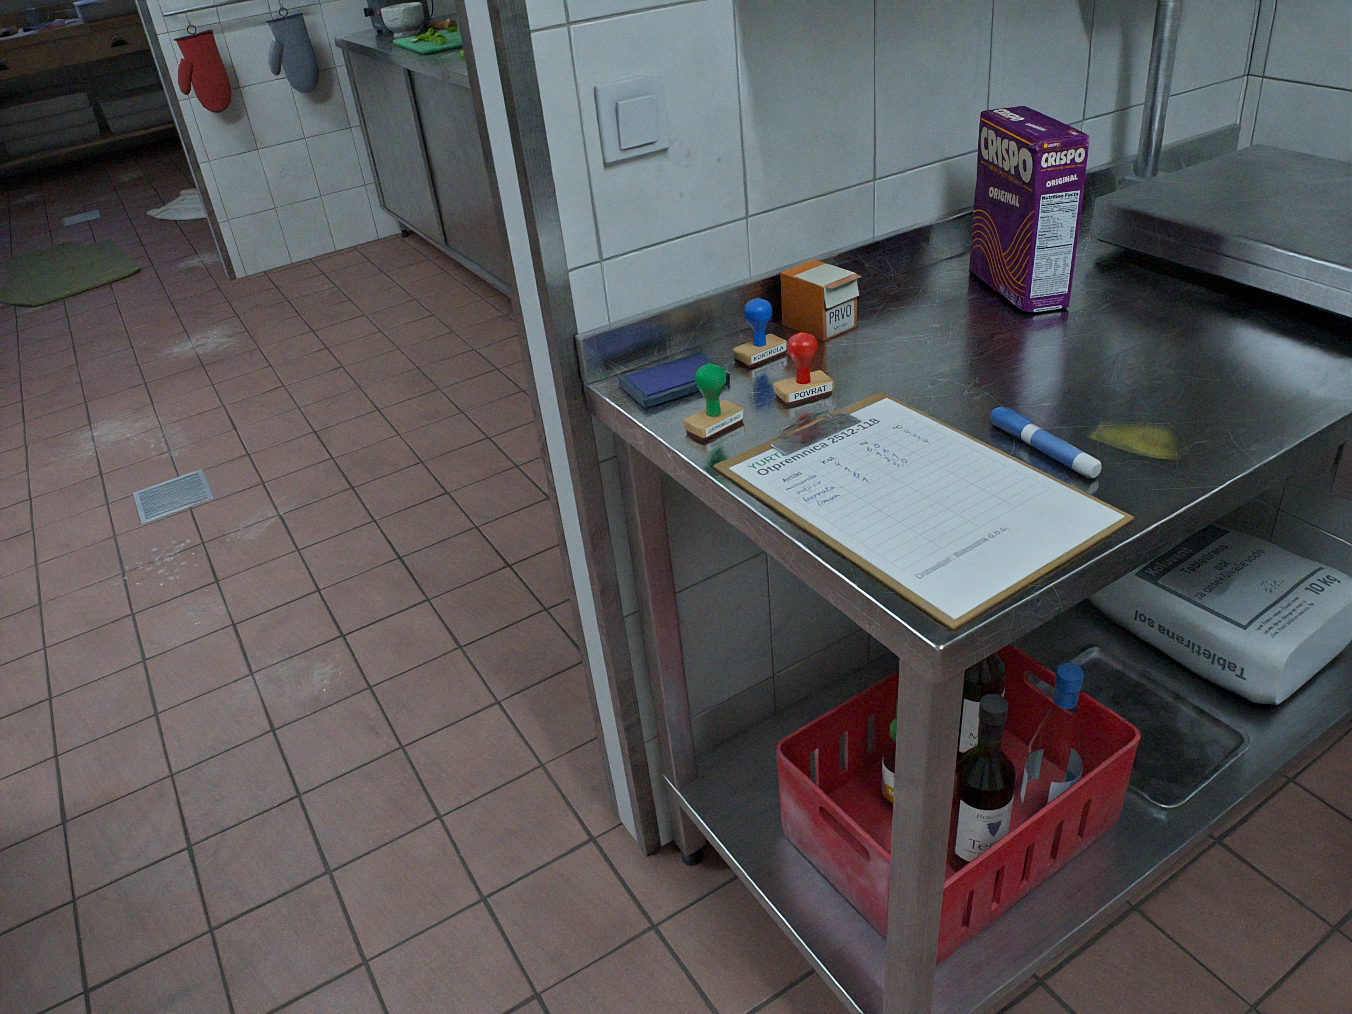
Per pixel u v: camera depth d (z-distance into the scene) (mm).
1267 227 1196
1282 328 1145
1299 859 1544
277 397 3306
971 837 1298
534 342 1227
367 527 2599
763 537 941
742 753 1586
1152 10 1444
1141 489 908
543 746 1909
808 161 1239
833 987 1265
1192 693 1593
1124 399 1044
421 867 1702
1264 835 1588
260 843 1772
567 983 1500
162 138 7140
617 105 1058
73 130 6352
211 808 1850
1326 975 1383
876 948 1287
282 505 2730
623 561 1365
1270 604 1559
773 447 1016
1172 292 1253
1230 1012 1357
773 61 1151
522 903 1625
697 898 1604
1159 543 878
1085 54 1411
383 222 4584
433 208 3848
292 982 1538
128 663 2228
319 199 4389
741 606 1531
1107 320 1202
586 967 1521
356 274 4236
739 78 1140
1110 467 942
